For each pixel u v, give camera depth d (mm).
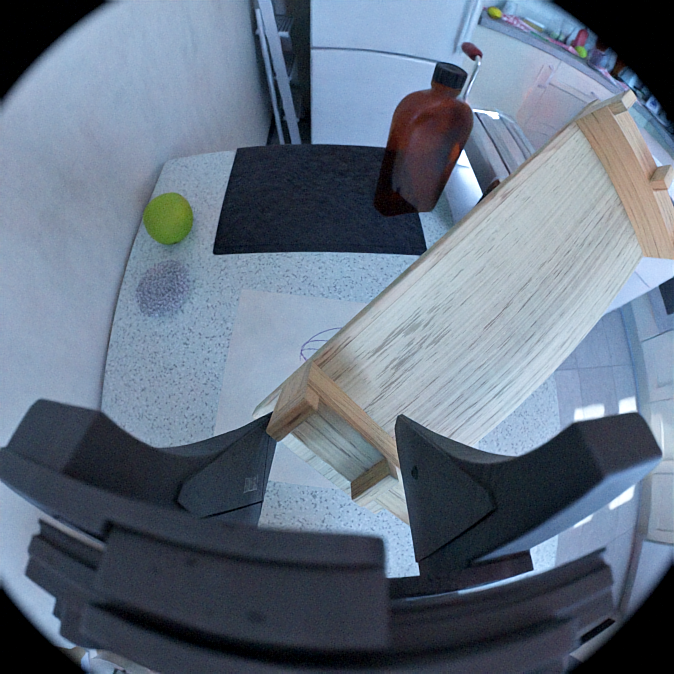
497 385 160
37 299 203
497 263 141
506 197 131
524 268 141
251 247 354
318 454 135
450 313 149
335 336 158
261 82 1046
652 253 121
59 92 149
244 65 757
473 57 250
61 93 152
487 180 283
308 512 275
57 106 156
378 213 376
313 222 367
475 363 156
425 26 603
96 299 304
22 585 107
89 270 285
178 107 424
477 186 403
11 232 154
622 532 858
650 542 680
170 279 329
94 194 269
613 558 816
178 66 369
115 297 346
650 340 967
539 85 765
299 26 972
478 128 291
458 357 155
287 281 346
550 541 261
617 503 913
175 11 270
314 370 147
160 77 329
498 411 165
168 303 334
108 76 212
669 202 90
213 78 543
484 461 61
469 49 246
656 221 102
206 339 323
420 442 101
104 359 324
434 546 78
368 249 358
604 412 1053
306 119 1482
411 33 642
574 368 1112
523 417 308
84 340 283
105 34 162
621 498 919
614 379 1103
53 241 216
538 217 132
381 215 375
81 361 277
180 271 347
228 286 342
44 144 162
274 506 275
